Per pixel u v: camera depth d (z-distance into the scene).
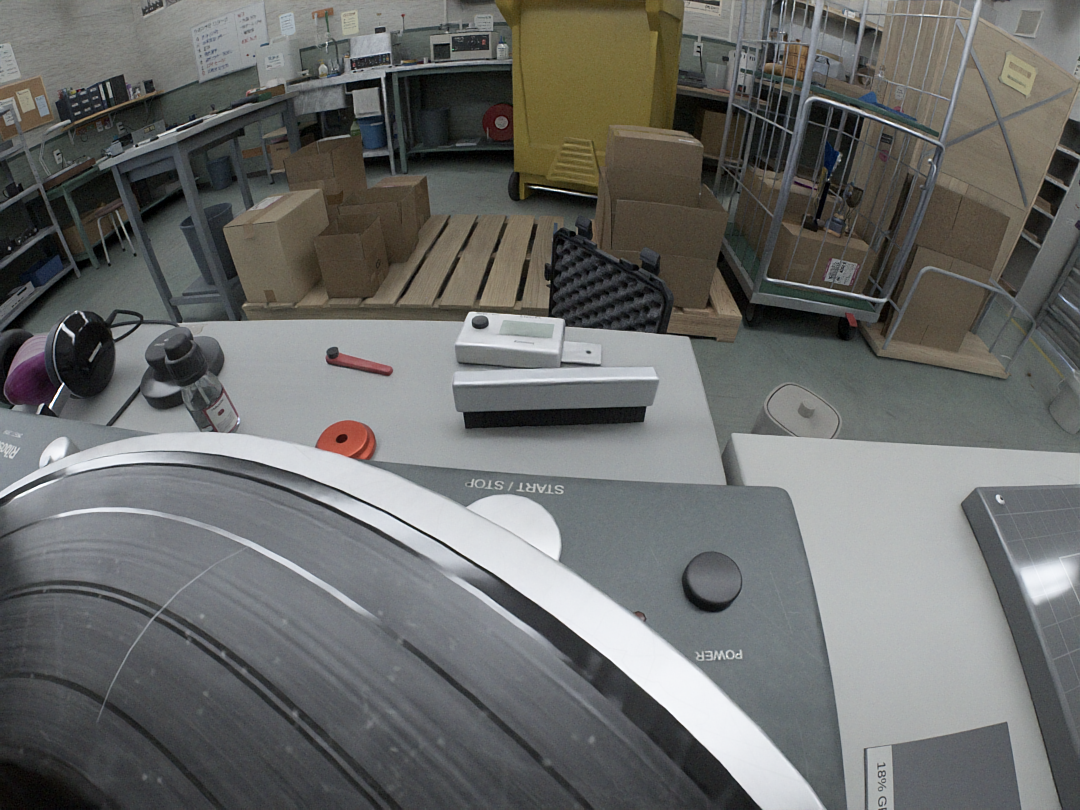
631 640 0.076
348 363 0.304
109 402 0.282
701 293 1.475
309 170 1.665
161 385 0.273
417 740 0.059
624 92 1.868
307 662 0.067
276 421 0.270
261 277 1.509
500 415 0.262
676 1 1.583
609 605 0.081
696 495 0.130
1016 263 2.162
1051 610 0.137
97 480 0.090
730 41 2.557
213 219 1.442
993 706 0.126
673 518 0.124
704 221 1.279
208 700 0.058
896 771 0.118
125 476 0.092
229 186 3.505
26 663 0.051
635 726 0.061
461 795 0.053
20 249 1.748
